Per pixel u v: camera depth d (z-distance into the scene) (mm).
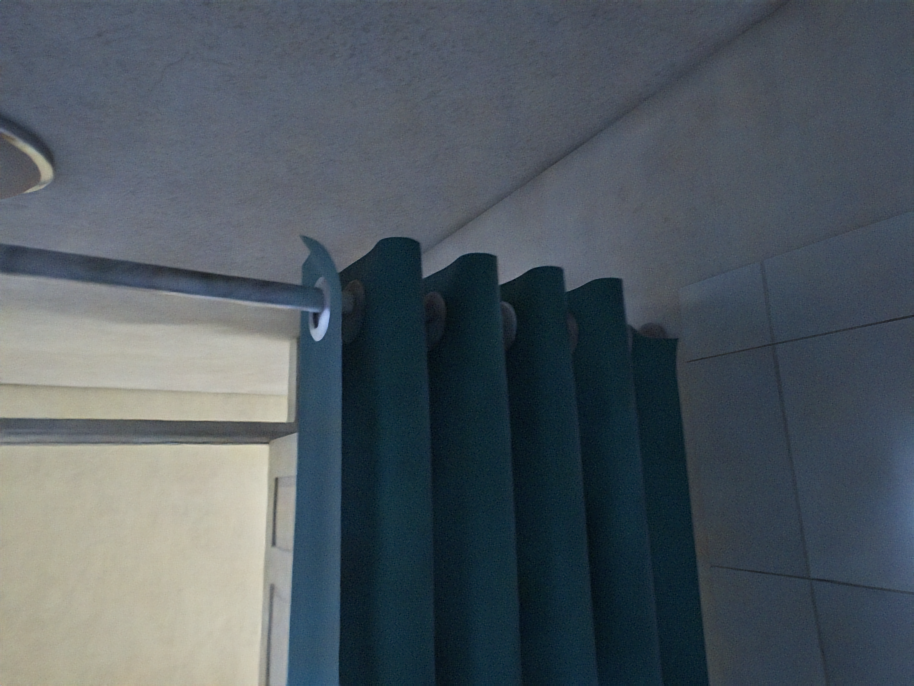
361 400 594
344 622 577
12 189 1027
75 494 3217
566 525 633
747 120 770
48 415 3227
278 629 1865
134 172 1089
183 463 3497
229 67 822
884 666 589
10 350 2431
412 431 564
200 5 718
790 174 715
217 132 971
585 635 618
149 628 3265
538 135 1001
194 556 3434
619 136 959
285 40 775
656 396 762
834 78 684
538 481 649
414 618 530
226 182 1130
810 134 700
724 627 728
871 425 613
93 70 826
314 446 595
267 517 2094
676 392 744
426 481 565
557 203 1076
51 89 864
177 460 3485
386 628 525
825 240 666
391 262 594
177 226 1316
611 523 682
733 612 720
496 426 612
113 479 3313
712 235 797
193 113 921
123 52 793
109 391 3385
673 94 875
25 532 3087
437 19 746
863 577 609
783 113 730
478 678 560
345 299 625
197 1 712
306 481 603
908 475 583
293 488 1858
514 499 676
